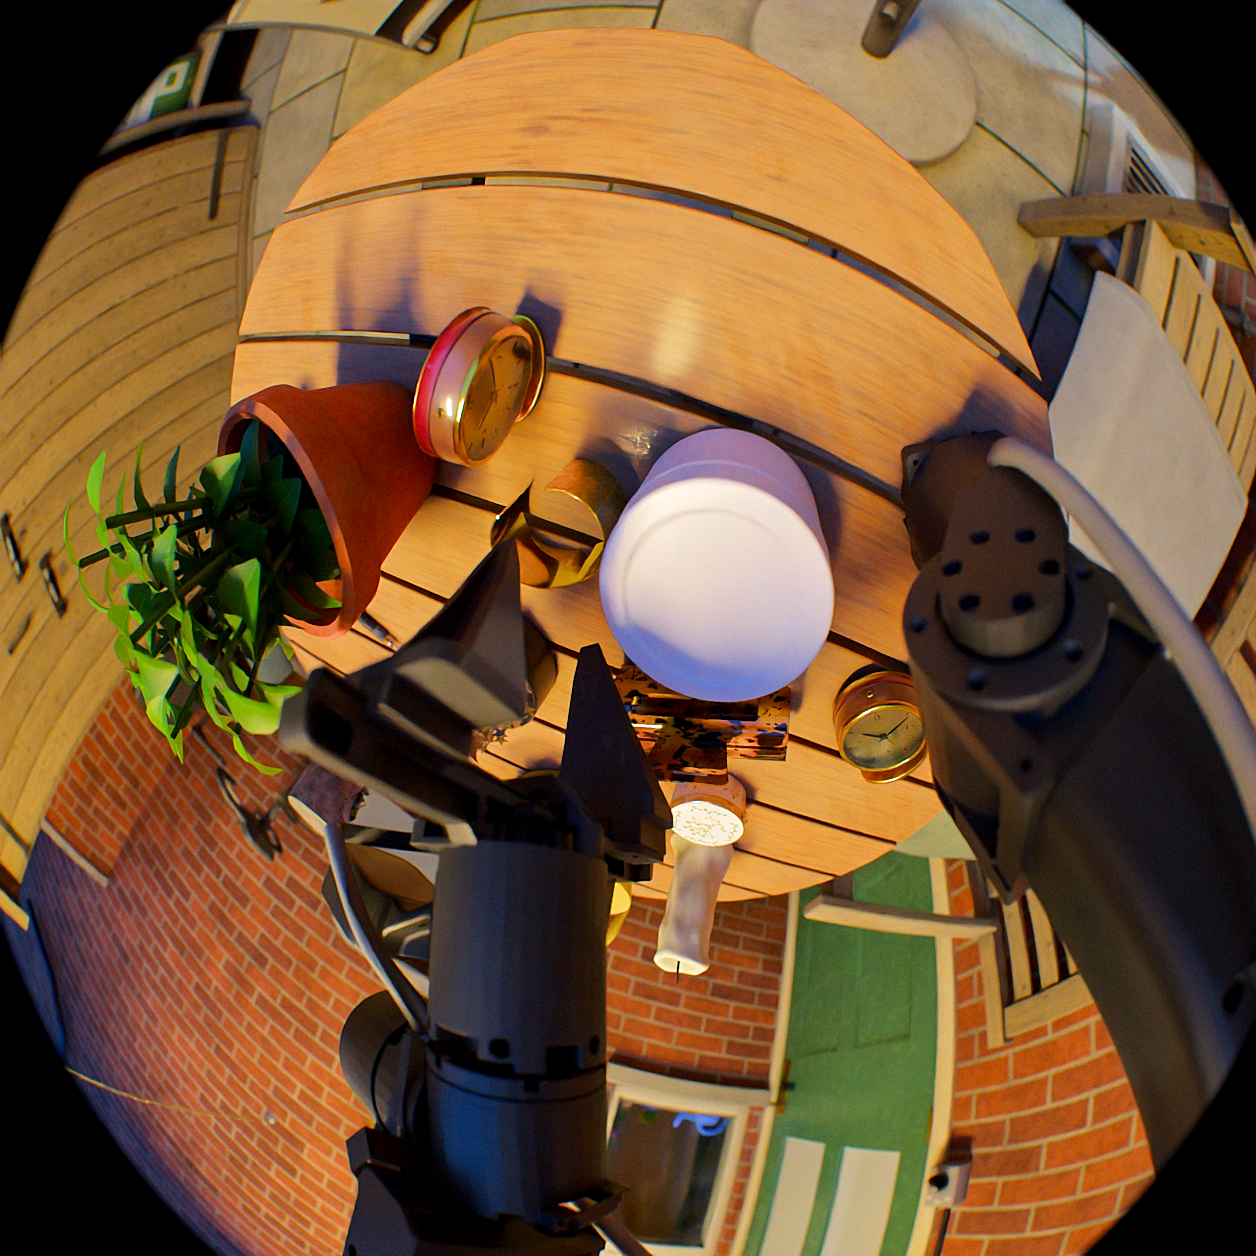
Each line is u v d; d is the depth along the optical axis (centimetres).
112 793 81.1
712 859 35.8
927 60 22.5
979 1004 61.9
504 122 10.8
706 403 19.2
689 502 13.8
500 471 21.7
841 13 21.6
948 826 60.5
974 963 70.6
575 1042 8.7
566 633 27.4
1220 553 22.7
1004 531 8.5
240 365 19.9
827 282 13.2
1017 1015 46.4
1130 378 22.0
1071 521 35.0
